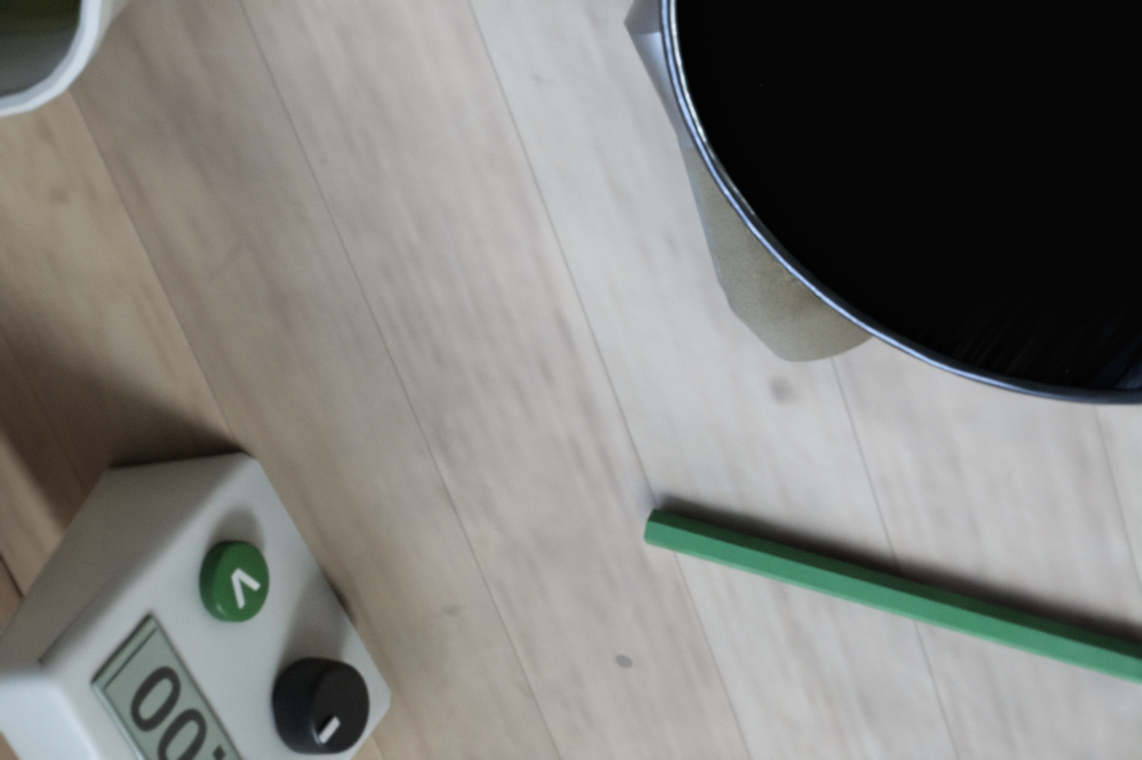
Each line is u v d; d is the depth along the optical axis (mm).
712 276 523
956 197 444
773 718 594
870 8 441
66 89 558
